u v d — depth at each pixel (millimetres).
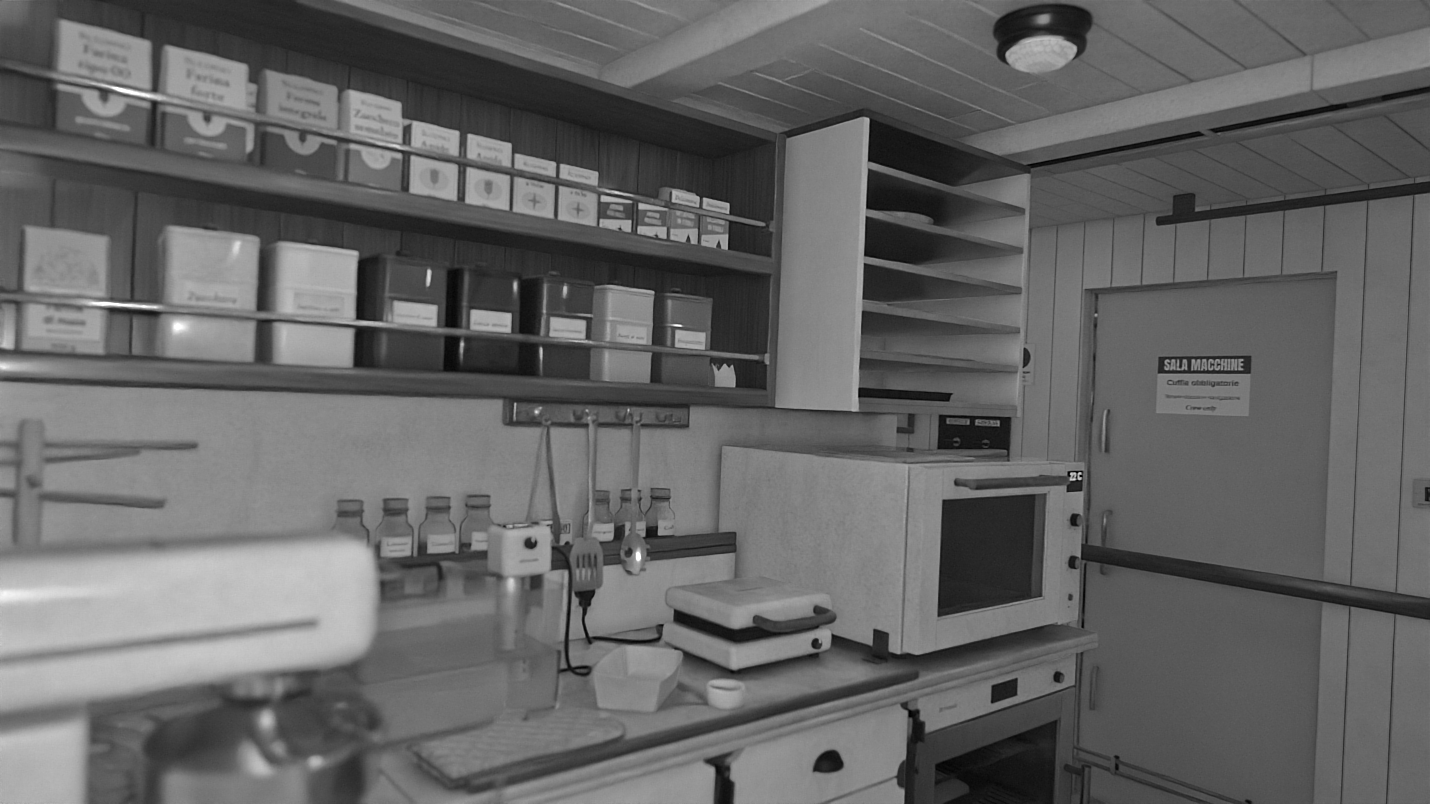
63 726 699
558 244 1790
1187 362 3111
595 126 1949
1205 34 1678
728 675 1678
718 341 2147
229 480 1550
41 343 1223
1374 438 2635
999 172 2290
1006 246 2237
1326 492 2781
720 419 2244
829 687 1631
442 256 1764
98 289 1263
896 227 2013
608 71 1954
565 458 1968
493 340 1653
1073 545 2123
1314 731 2788
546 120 1898
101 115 1256
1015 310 2300
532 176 1631
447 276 1596
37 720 703
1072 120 2133
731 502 2193
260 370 1351
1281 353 2888
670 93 1917
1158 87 1956
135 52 1287
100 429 1431
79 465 1415
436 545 1706
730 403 1939
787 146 2069
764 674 1693
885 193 2119
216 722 899
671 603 1808
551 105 1819
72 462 1409
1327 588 2702
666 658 1622
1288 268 2821
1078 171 2657
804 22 1532
